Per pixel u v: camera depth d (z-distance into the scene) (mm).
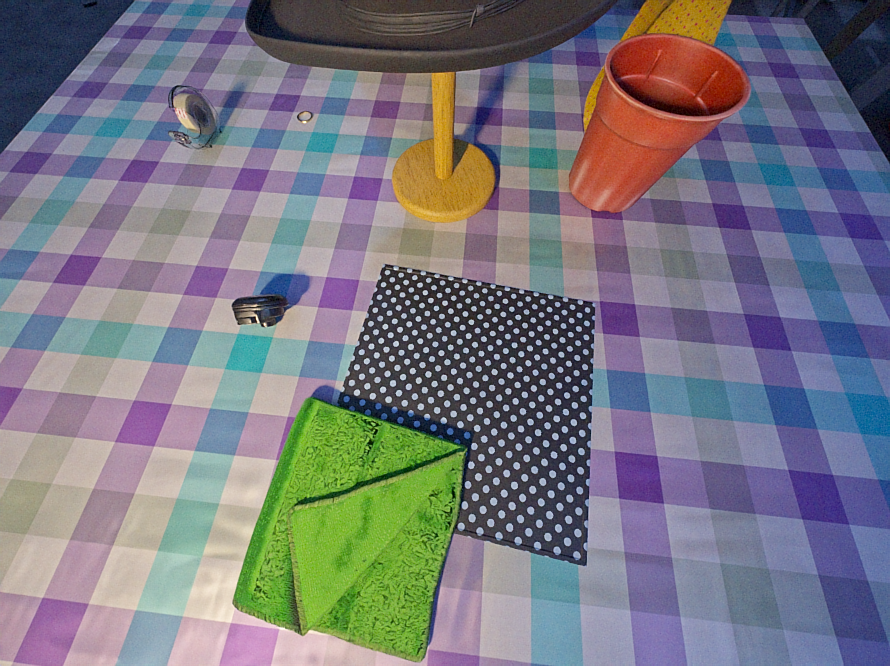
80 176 481
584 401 351
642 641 275
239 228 444
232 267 419
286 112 536
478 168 459
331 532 286
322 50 199
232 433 340
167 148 504
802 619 280
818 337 381
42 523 309
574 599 286
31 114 1814
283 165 489
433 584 281
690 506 314
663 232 440
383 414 346
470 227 444
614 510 312
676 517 310
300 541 285
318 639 276
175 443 337
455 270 417
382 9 223
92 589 289
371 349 375
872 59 1998
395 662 270
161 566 296
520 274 415
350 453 318
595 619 280
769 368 366
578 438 337
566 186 472
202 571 294
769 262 421
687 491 319
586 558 297
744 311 394
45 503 315
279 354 374
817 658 270
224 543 302
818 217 450
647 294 403
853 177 478
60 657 271
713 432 340
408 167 460
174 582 291
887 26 2136
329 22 260
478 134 515
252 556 286
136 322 390
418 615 273
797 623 279
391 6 220
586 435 338
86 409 350
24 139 512
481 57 195
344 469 312
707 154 497
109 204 460
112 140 511
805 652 272
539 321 388
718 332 383
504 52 196
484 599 286
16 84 1916
